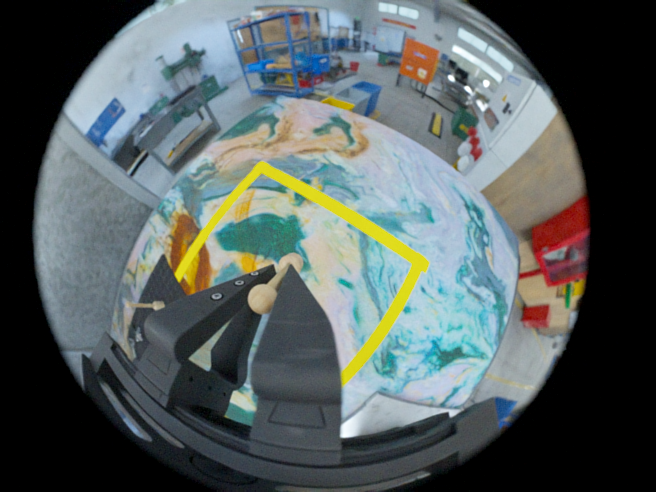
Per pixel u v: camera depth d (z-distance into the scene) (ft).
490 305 0.644
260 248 0.929
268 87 6.844
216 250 0.942
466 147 2.107
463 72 4.999
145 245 1.002
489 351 0.488
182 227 1.021
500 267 0.724
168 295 0.838
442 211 0.933
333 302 0.808
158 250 0.974
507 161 1.027
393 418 0.441
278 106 1.458
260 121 1.368
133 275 0.908
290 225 0.964
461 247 0.835
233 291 0.194
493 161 1.289
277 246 0.927
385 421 0.440
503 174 1.492
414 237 0.890
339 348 0.719
